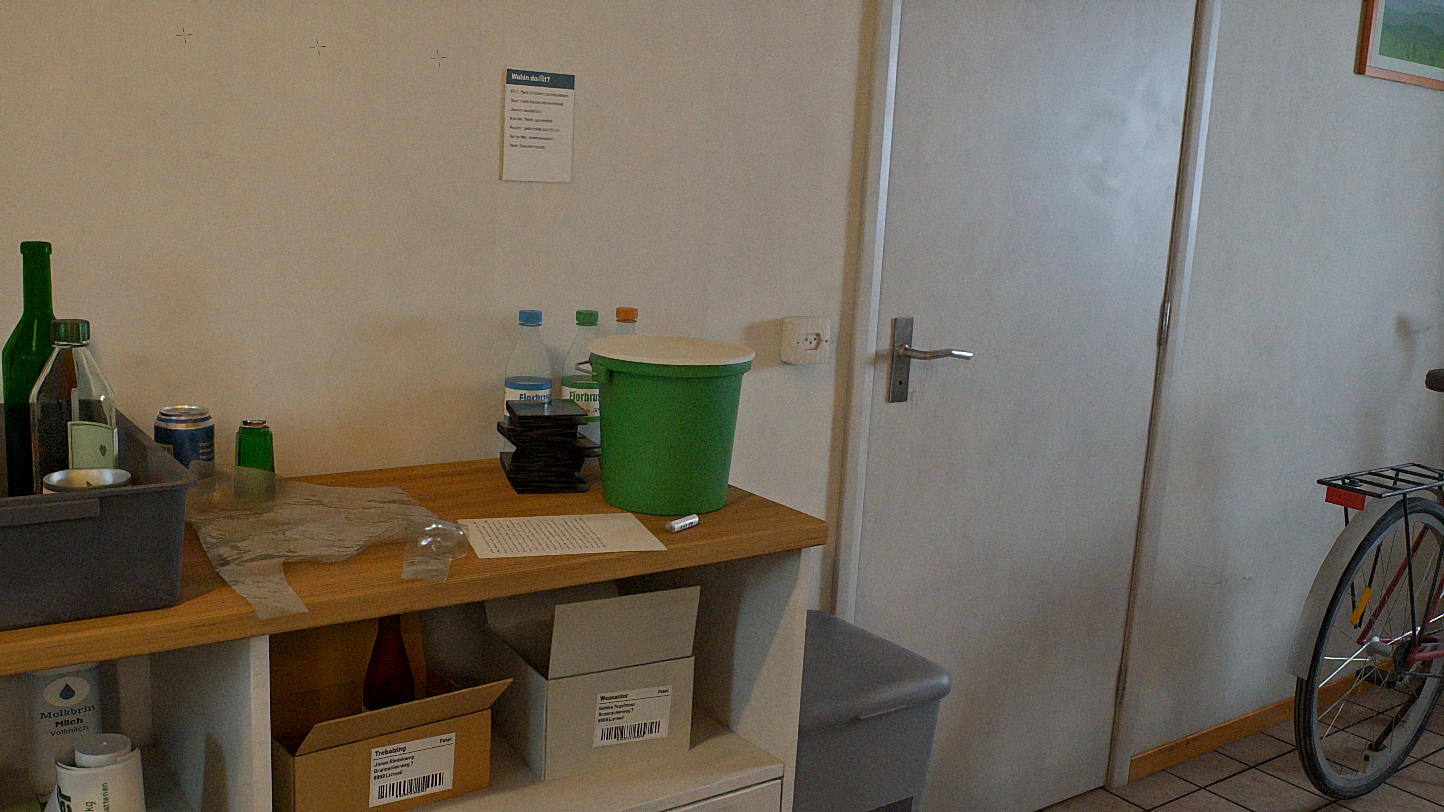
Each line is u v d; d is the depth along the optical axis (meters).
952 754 2.569
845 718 1.841
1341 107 2.977
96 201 1.479
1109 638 2.811
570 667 1.568
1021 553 2.579
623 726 1.621
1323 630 2.601
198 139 1.533
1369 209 3.131
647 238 1.929
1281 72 2.809
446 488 1.657
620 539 1.478
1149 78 2.548
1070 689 2.761
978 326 2.386
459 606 1.834
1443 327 3.474
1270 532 3.126
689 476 1.578
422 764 1.488
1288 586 3.226
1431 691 2.987
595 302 1.897
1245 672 3.178
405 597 1.284
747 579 1.704
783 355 2.113
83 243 1.479
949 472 2.412
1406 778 3.024
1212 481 2.934
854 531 2.273
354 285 1.679
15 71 1.405
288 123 1.592
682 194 1.951
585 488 1.697
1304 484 3.180
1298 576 3.246
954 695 2.538
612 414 1.583
